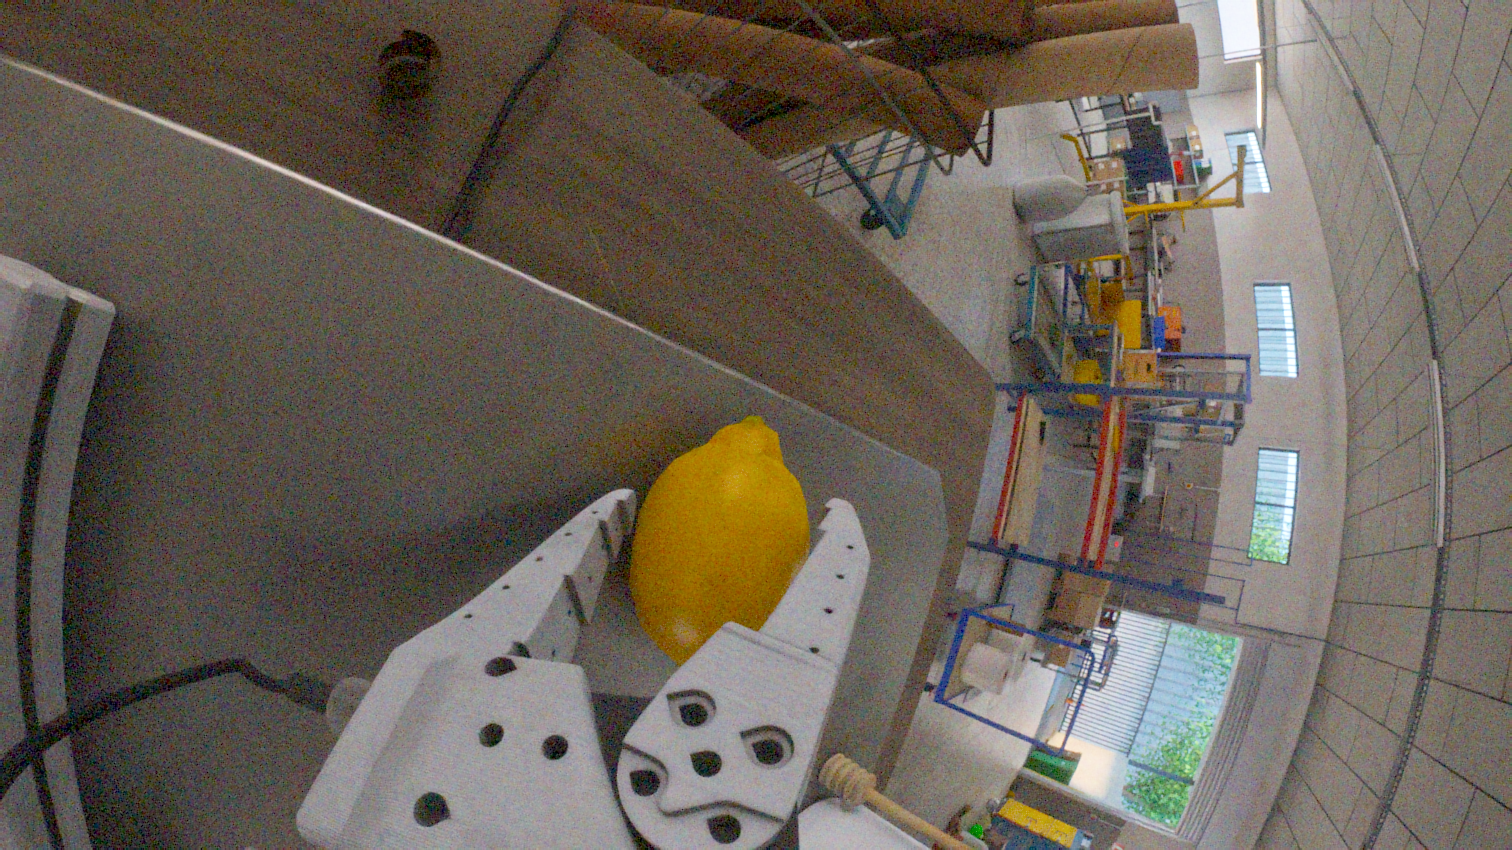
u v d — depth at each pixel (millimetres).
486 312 99
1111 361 3049
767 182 301
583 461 119
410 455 90
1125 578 1771
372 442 84
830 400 359
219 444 60
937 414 478
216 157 52
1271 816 2806
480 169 178
